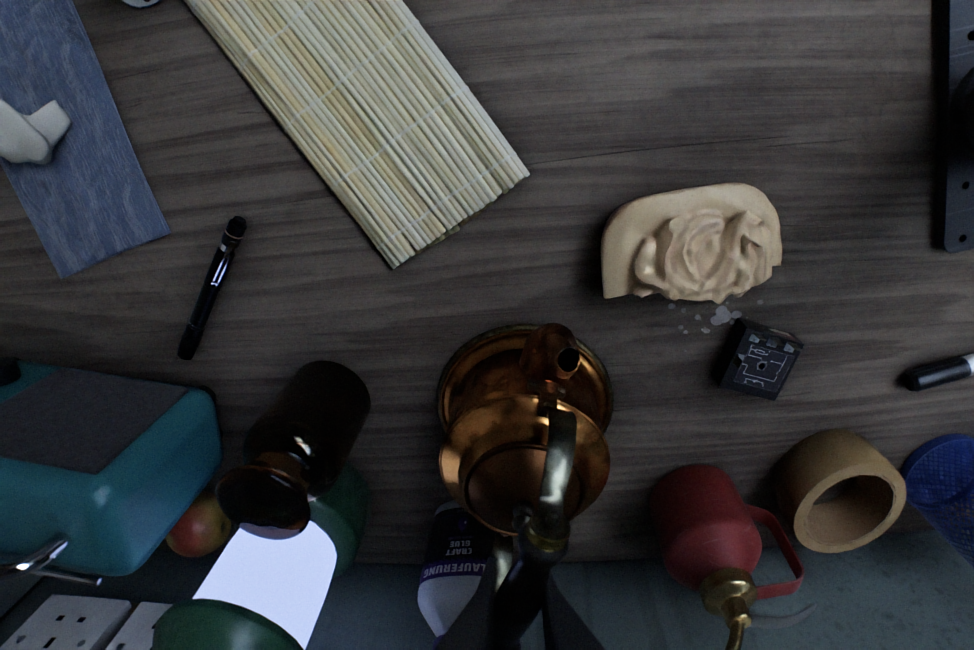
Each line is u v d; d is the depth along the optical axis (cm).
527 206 35.2
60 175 35.6
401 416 41.7
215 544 42.7
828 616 38.2
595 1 30.3
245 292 38.6
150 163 35.3
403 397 41.1
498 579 32.0
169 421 35.1
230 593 29.4
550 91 32.4
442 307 38.1
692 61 31.2
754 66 31.0
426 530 46.2
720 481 39.8
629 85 32.0
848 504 41.6
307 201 35.8
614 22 30.7
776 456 41.5
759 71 31.1
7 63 32.7
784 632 37.5
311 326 39.3
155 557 49.8
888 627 36.5
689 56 31.1
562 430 24.9
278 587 31.1
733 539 34.8
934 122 31.4
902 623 36.6
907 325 36.7
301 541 35.1
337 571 39.6
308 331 39.4
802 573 34.0
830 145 32.4
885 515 37.8
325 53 31.4
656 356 38.7
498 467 29.7
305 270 37.6
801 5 29.5
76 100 33.4
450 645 19.9
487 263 36.8
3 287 39.7
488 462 30.0
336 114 32.8
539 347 32.9
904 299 36.0
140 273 38.5
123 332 40.6
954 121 30.3
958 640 34.7
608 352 38.7
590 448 31.5
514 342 37.6
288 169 35.0
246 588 30.0
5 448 29.3
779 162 33.1
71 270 38.4
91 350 41.5
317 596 33.7
